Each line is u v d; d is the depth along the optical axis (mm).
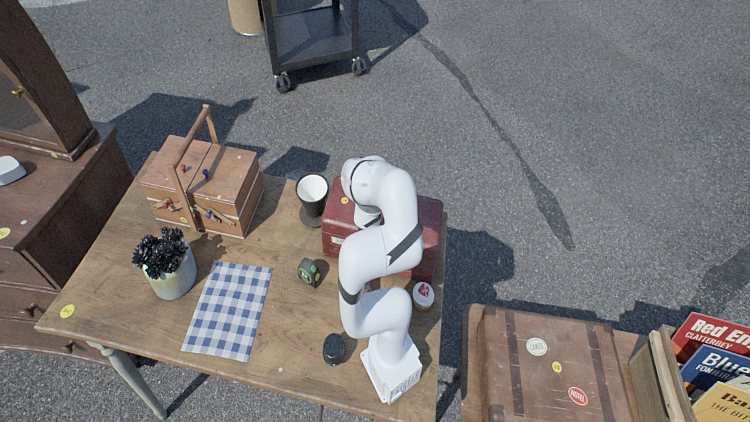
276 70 2919
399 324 952
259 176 1445
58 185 1368
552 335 1392
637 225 2457
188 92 3033
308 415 1814
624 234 2416
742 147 2850
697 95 3174
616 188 2619
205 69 3195
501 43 3514
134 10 3653
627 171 2706
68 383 1865
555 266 2280
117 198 1620
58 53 3248
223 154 1384
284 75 2990
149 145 2717
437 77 3225
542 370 1324
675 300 2183
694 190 2627
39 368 1904
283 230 1406
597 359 1347
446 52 3420
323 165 2662
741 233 2446
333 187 1317
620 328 2083
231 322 1215
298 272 1286
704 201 2577
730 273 2291
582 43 3554
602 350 1366
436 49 3441
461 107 3028
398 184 777
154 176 1321
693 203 2566
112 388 1853
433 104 3040
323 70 3236
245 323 1215
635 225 2456
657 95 3172
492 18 3740
